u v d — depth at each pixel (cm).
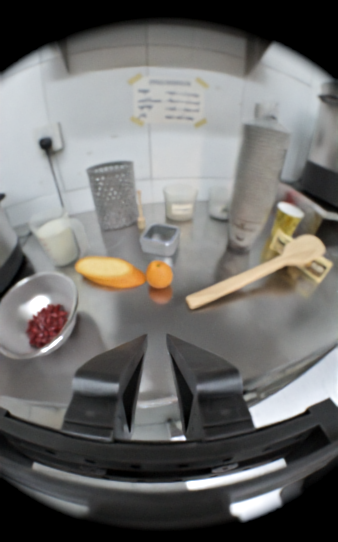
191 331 28.1
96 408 5.3
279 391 26.3
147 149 48.7
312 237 34.4
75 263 39.8
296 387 26.2
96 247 43.9
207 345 26.4
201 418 5.1
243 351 25.3
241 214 35.1
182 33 21.2
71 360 24.2
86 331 27.9
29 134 36.1
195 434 5.6
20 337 24.2
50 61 21.3
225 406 5.5
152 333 28.0
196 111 41.0
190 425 6.6
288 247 33.9
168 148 49.3
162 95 36.5
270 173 26.8
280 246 39.9
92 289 34.3
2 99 24.2
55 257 37.0
